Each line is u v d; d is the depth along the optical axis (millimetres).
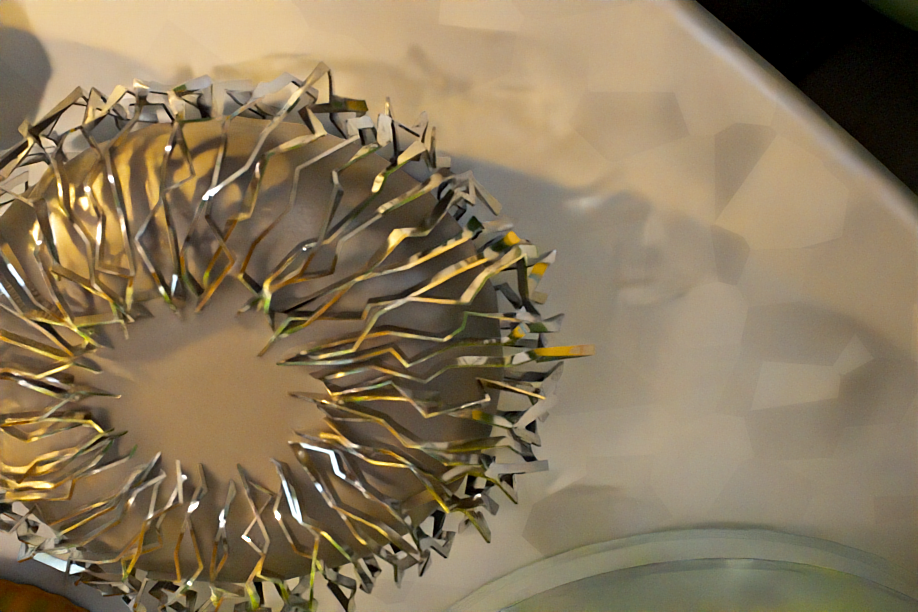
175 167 146
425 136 170
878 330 174
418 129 155
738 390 180
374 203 147
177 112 144
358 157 143
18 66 171
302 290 147
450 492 157
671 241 172
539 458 187
